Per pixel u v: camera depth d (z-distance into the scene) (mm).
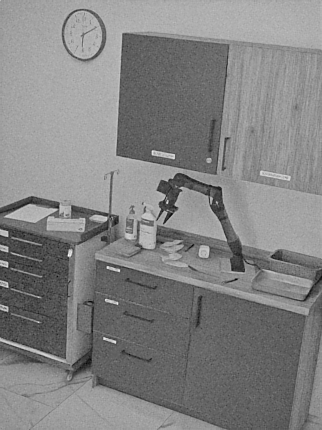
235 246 3777
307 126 3344
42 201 4520
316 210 3766
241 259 3801
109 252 3914
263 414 3678
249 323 3576
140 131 3771
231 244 3772
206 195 3714
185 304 3725
